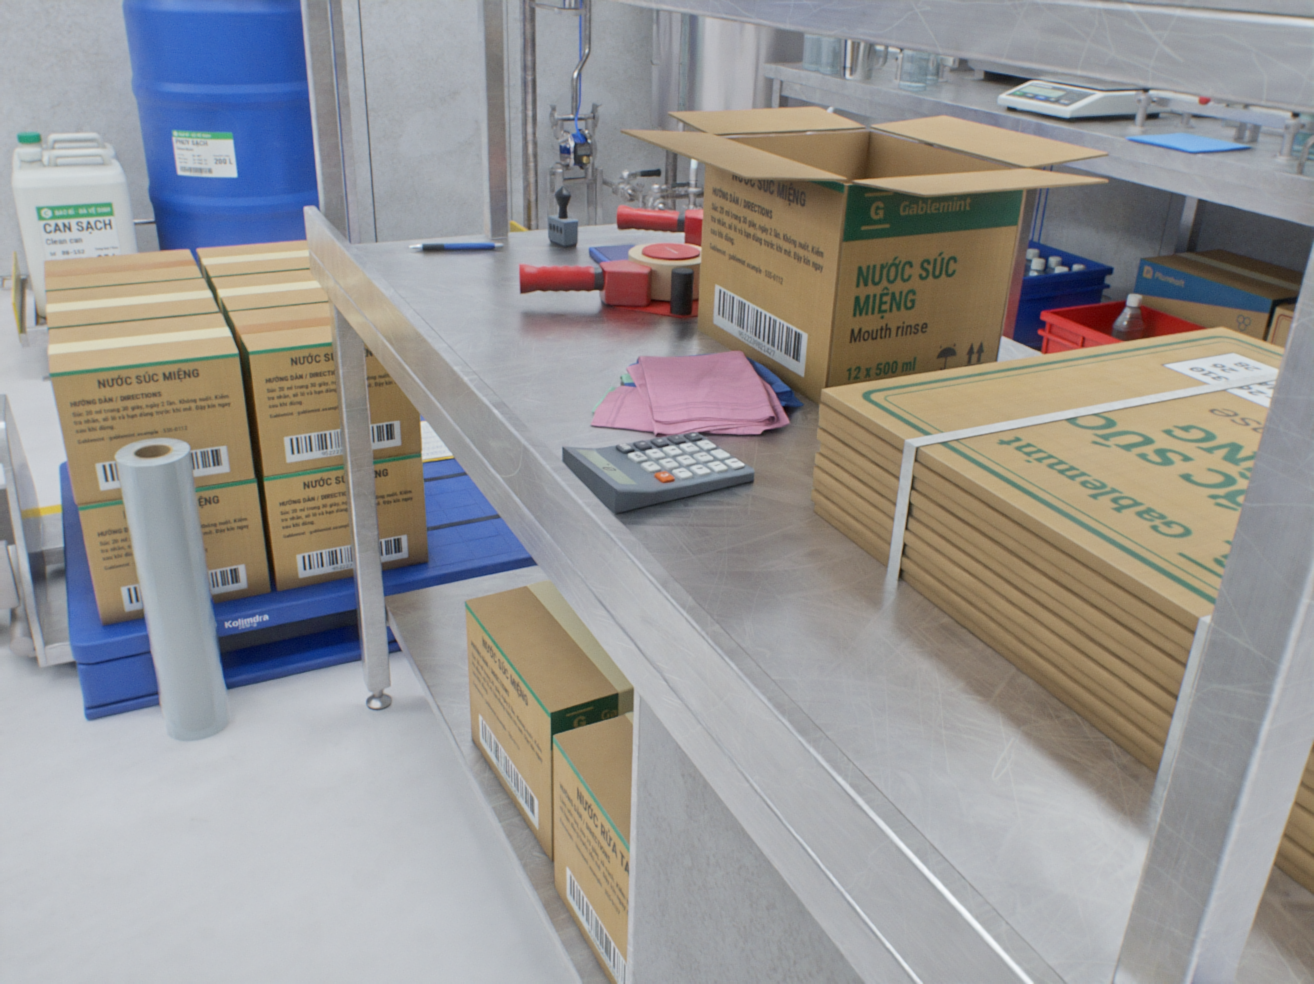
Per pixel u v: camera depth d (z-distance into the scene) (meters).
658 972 0.912
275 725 1.970
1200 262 3.002
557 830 1.338
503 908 1.620
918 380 0.953
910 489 0.843
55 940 1.545
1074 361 1.009
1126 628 0.679
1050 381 0.961
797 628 0.810
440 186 4.493
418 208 4.489
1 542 2.051
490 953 1.548
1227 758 0.385
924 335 1.210
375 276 1.359
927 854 0.529
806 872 0.620
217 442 1.920
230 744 1.921
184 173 3.419
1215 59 0.344
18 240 3.934
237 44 3.277
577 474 1.006
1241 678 0.375
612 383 1.234
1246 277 2.880
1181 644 0.641
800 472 1.045
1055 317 2.906
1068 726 0.718
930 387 0.939
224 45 3.267
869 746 0.694
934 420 0.875
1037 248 3.398
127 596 1.954
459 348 1.320
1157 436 0.860
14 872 1.652
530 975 1.518
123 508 1.893
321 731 1.960
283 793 1.818
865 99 3.289
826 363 1.169
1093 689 0.711
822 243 1.141
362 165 4.333
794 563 0.893
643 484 0.976
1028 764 0.684
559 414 1.151
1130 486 0.779
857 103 3.385
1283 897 0.594
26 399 3.241
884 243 1.140
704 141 1.240
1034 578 0.740
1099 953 0.557
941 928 0.514
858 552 0.913
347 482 1.839
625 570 0.783
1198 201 3.111
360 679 2.097
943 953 0.516
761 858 0.713
